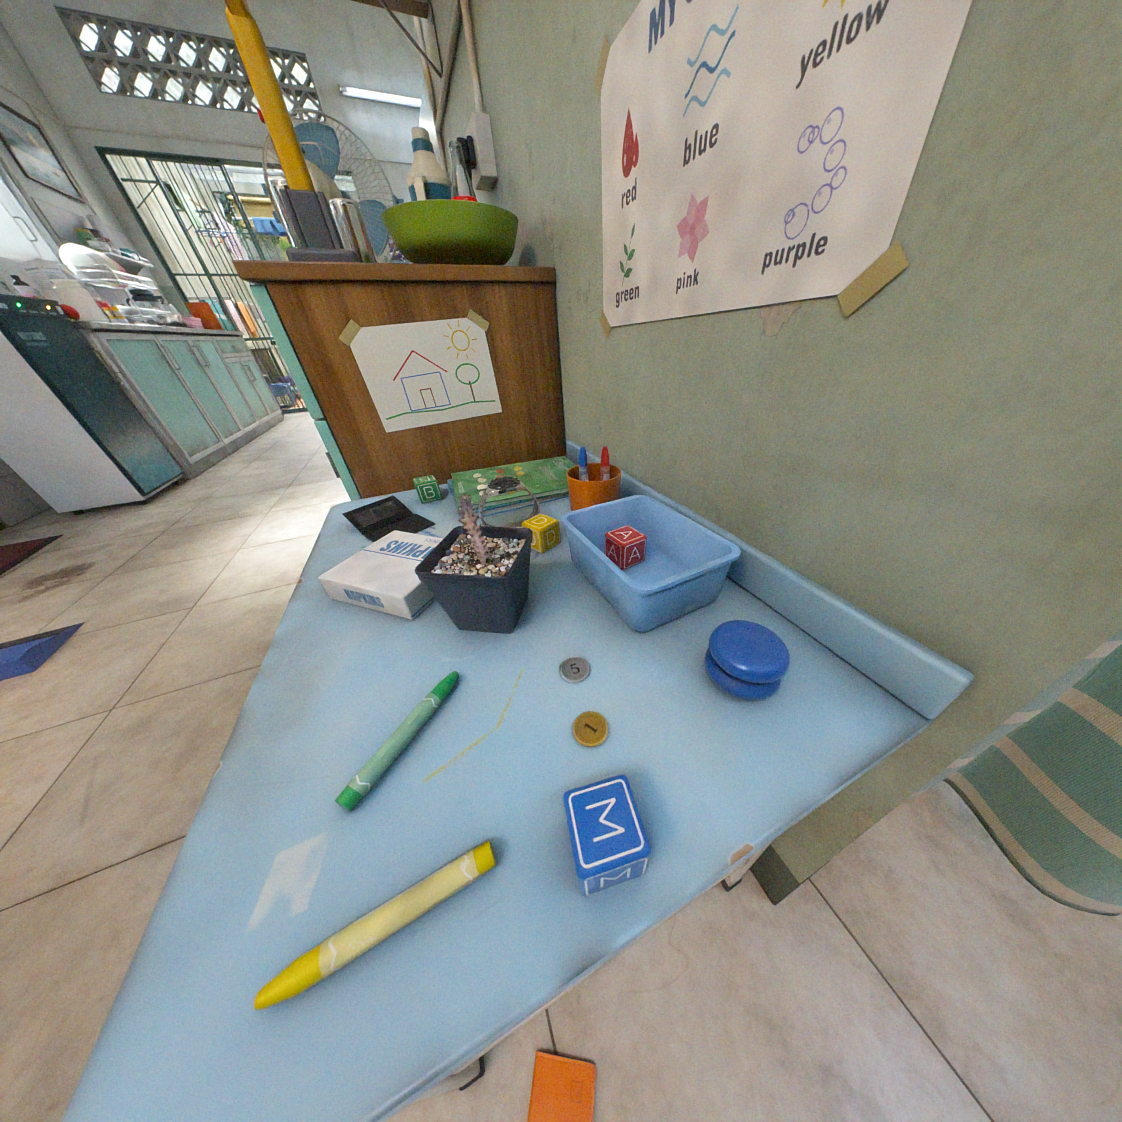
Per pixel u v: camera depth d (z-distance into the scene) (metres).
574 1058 0.380
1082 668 0.265
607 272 0.437
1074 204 0.139
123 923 0.487
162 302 2.997
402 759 0.217
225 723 0.742
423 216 0.503
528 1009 0.135
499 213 0.534
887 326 0.202
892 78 0.173
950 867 0.502
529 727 0.232
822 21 0.191
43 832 0.585
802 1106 0.353
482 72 0.623
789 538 0.300
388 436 0.592
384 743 0.215
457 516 0.513
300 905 0.162
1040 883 0.345
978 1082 0.360
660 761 0.210
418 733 0.231
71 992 0.436
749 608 0.321
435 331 0.544
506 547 0.310
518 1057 0.384
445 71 0.767
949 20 0.153
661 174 0.319
